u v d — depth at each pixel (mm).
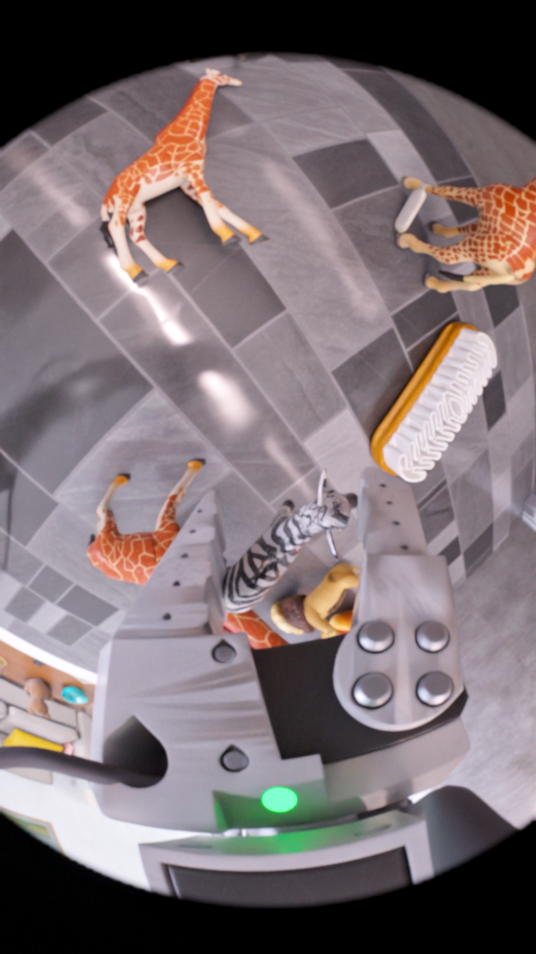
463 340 204
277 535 93
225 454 216
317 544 291
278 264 163
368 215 157
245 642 52
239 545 260
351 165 132
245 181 127
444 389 217
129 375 169
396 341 215
